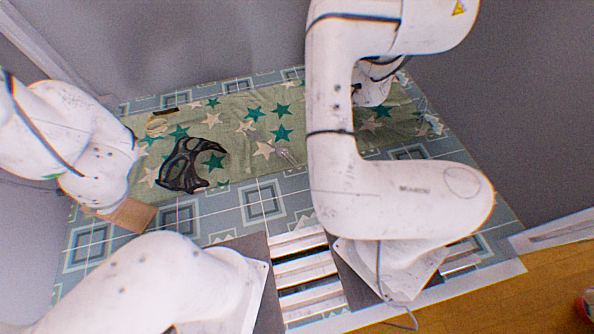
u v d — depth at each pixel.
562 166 0.413
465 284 0.462
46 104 0.265
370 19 0.222
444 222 0.212
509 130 0.491
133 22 0.583
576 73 0.365
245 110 0.711
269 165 0.612
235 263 0.381
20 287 0.423
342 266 0.443
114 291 0.179
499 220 0.519
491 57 0.491
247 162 0.619
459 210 0.209
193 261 0.218
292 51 0.763
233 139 0.658
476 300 1.093
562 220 0.398
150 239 0.206
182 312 0.220
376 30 0.236
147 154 0.644
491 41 0.483
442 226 0.214
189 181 0.564
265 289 0.428
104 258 0.511
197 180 0.564
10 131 0.231
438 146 0.622
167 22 0.603
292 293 0.464
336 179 0.213
